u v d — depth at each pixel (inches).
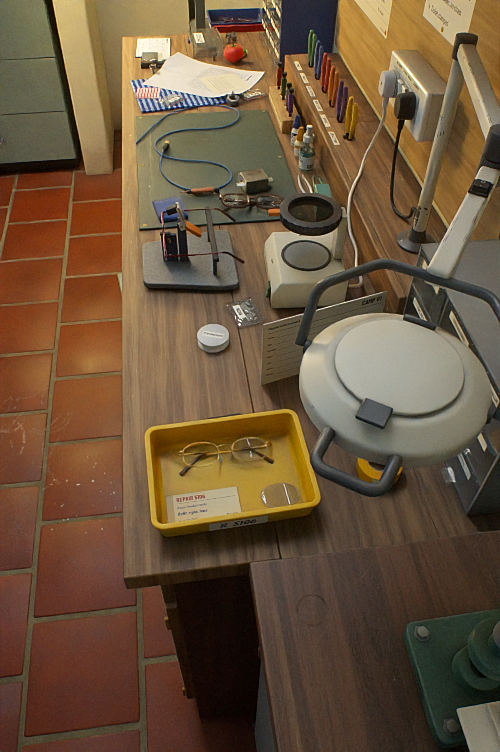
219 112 61.65
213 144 57.14
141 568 29.44
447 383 19.54
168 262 44.31
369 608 25.89
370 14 53.43
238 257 45.89
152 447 32.97
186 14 111.31
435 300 34.73
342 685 23.82
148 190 51.64
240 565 29.74
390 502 32.04
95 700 53.92
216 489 32.19
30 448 72.09
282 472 33.03
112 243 99.30
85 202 107.32
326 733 22.67
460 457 31.43
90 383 79.04
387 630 25.27
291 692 23.63
